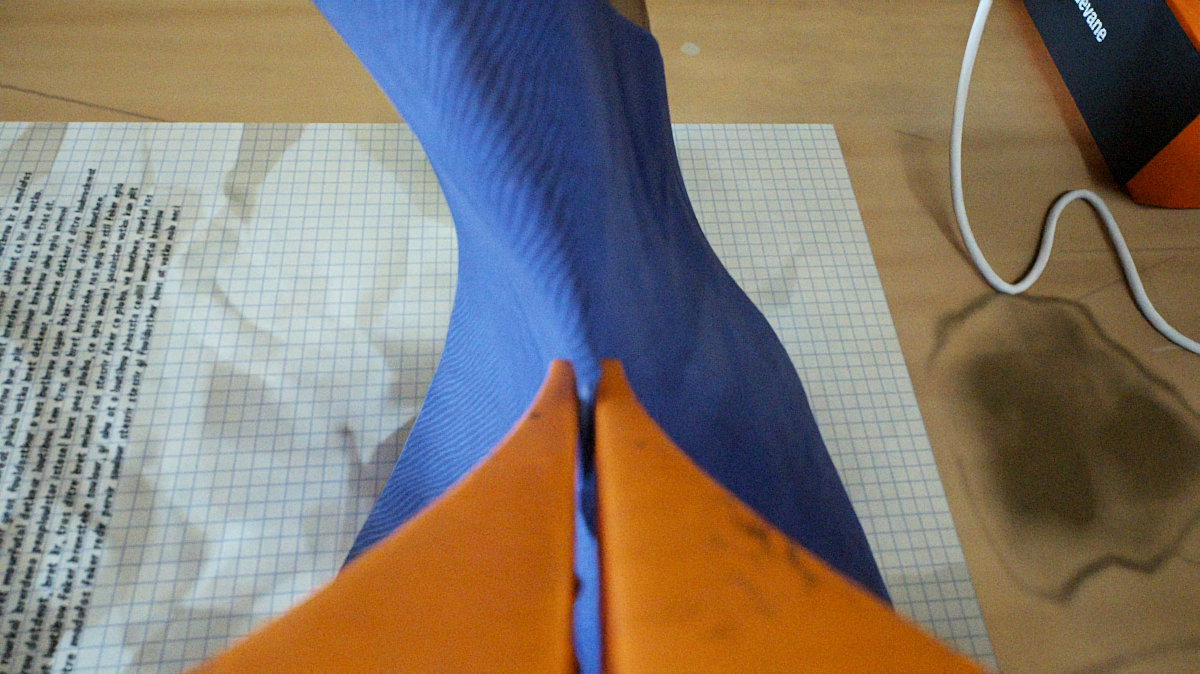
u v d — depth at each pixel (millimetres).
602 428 91
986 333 260
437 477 208
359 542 205
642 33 177
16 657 186
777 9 333
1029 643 211
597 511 83
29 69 278
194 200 255
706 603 63
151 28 293
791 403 194
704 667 57
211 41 293
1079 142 309
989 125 310
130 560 199
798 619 61
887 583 214
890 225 279
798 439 184
